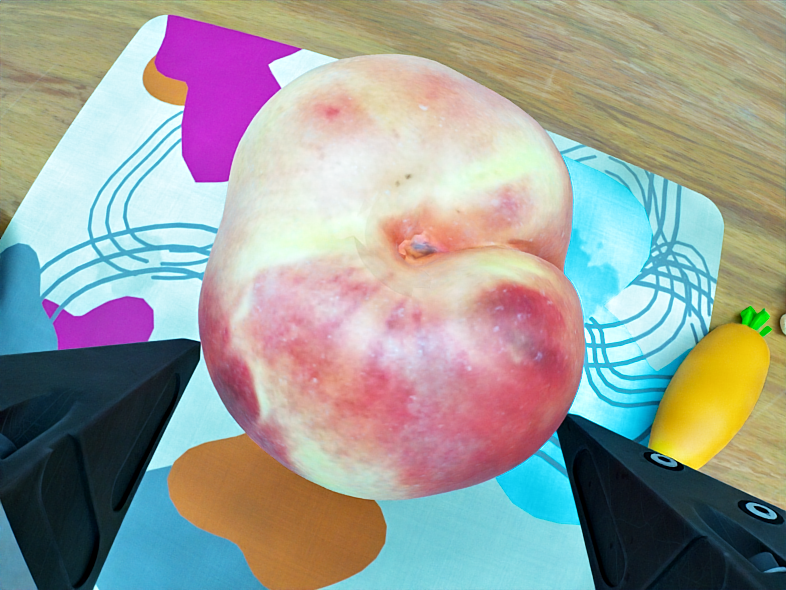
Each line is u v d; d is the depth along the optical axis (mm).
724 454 232
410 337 70
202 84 290
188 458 227
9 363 65
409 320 70
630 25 316
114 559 212
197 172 272
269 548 216
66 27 309
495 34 308
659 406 218
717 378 202
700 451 192
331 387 70
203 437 230
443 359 69
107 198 266
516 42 306
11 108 288
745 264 264
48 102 289
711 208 272
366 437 72
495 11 314
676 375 222
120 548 213
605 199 271
